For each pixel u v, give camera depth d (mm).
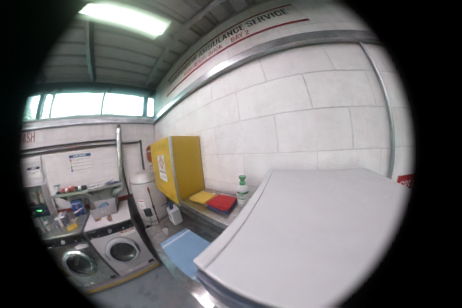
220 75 669
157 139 1648
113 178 1070
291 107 417
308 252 61
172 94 1178
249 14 351
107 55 477
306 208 155
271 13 247
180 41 807
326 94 276
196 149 847
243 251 102
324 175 277
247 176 631
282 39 292
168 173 726
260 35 393
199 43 775
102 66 582
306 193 212
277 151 498
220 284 59
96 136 857
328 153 318
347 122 226
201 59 774
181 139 730
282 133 470
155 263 773
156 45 752
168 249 616
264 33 369
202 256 98
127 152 1304
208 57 714
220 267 79
